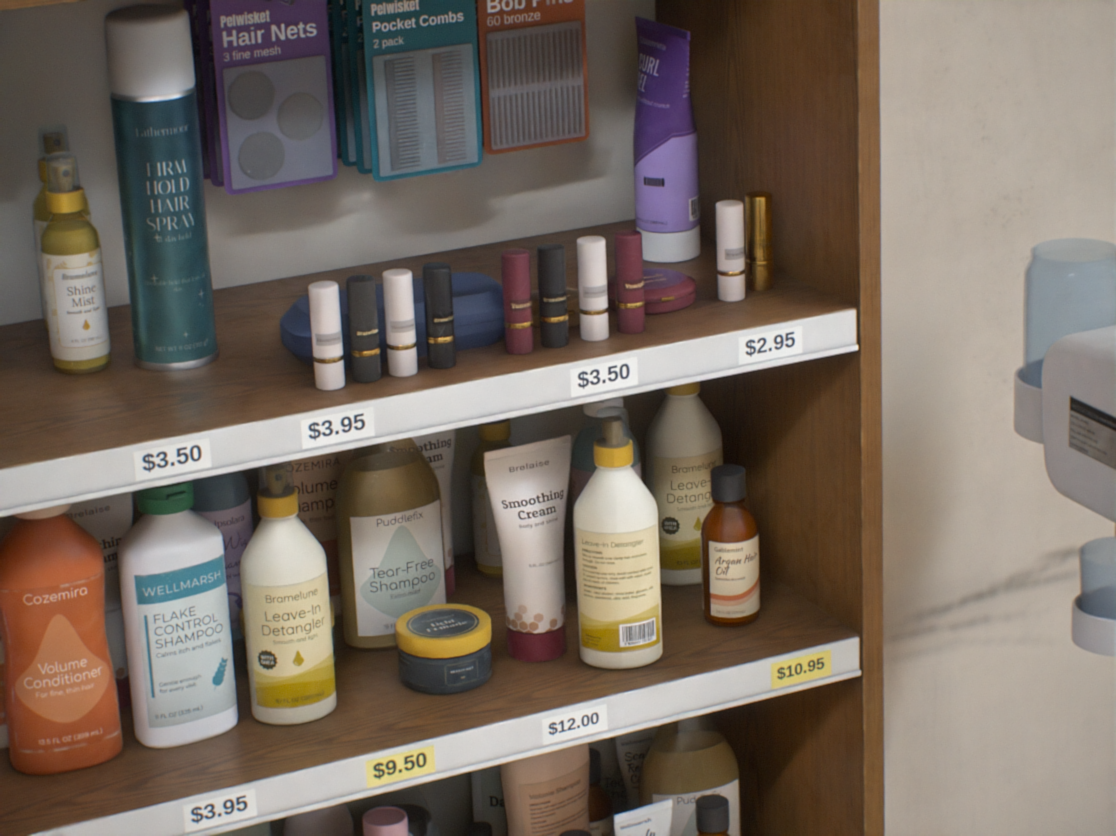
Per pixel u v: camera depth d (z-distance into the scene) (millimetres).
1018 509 2535
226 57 1997
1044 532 2555
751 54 2096
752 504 2224
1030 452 2523
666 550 2195
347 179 2153
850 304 2029
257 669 1987
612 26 2213
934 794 2585
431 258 2185
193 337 1948
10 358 1992
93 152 2062
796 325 2001
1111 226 2492
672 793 2210
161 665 1949
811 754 2208
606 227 2247
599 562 2035
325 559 1986
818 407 2099
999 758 2606
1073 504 2560
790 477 2158
